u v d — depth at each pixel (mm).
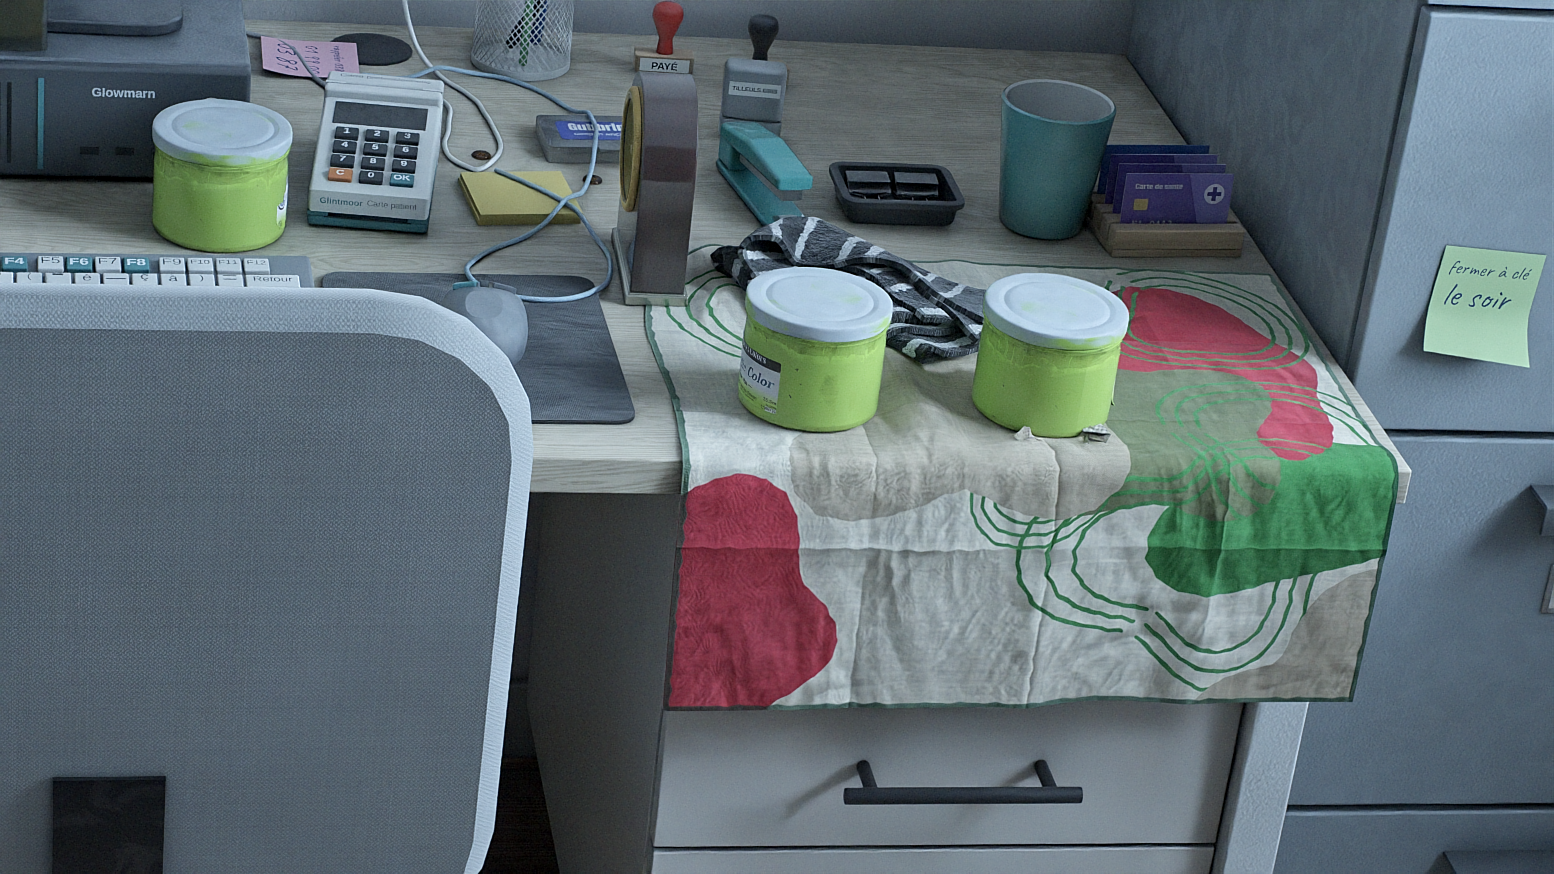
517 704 3162
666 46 2761
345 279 2361
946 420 2261
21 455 1728
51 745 1834
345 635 1826
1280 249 2559
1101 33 2954
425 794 1898
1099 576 2273
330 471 1766
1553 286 2405
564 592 2821
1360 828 2605
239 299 1710
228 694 1835
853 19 2909
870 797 2336
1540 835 2638
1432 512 2479
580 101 2704
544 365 2277
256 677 1832
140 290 1705
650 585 2395
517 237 2452
